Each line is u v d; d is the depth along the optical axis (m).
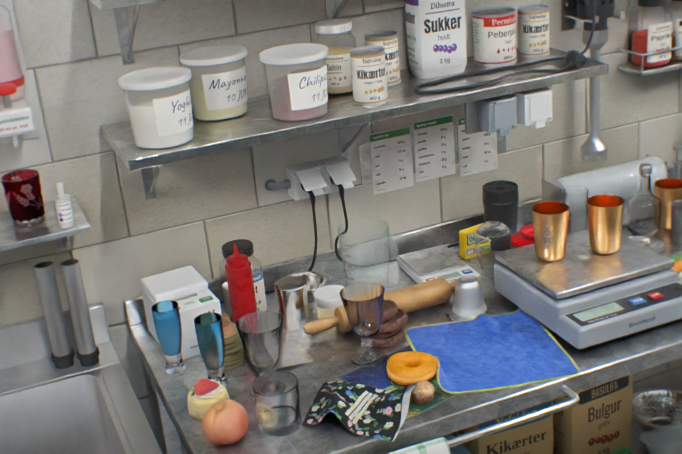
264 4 2.172
